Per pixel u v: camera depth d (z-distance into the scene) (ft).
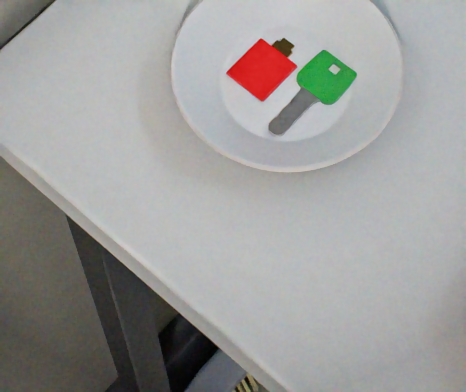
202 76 2.101
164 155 2.087
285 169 1.982
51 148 2.098
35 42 2.195
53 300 3.142
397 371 1.908
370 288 1.971
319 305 1.960
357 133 2.027
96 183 2.066
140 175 2.071
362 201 2.041
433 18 2.201
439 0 2.218
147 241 2.016
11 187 2.603
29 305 3.043
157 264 1.997
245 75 2.117
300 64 2.133
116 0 2.232
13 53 2.186
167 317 3.952
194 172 2.071
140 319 3.044
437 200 2.039
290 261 1.995
